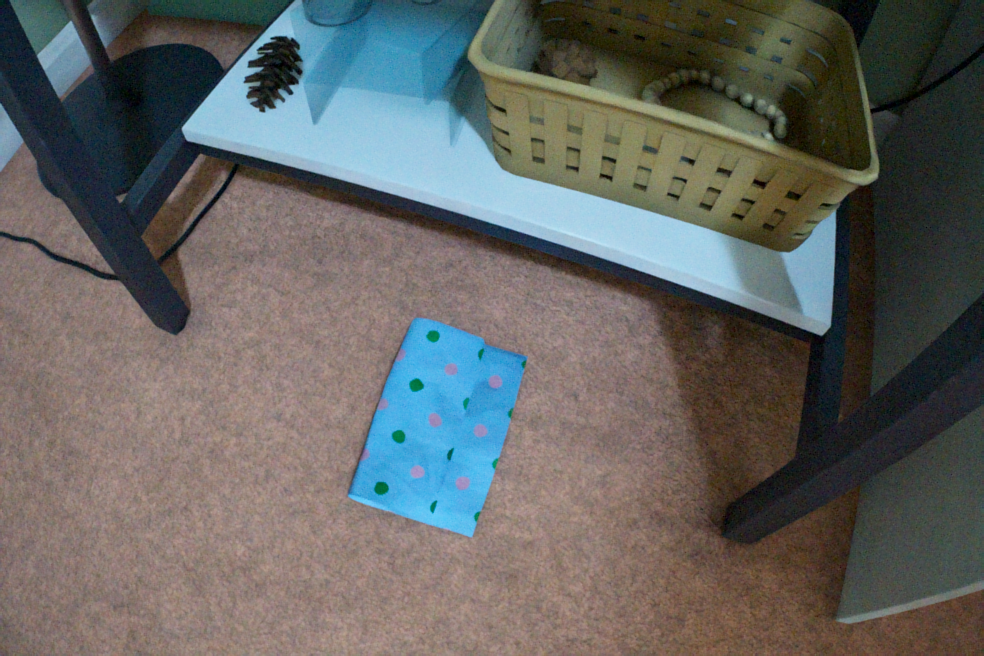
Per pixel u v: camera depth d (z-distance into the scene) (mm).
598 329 619
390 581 511
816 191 375
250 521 532
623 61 540
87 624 477
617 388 591
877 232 670
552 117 406
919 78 606
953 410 246
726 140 369
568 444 566
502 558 520
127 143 724
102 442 562
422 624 494
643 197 452
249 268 653
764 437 566
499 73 379
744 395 586
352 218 681
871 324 621
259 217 684
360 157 489
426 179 478
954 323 238
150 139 726
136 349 609
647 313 627
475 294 637
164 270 654
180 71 788
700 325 621
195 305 633
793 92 509
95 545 514
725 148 375
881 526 466
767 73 506
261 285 643
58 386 589
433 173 481
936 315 476
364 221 679
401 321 624
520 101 402
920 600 360
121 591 495
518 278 645
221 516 533
